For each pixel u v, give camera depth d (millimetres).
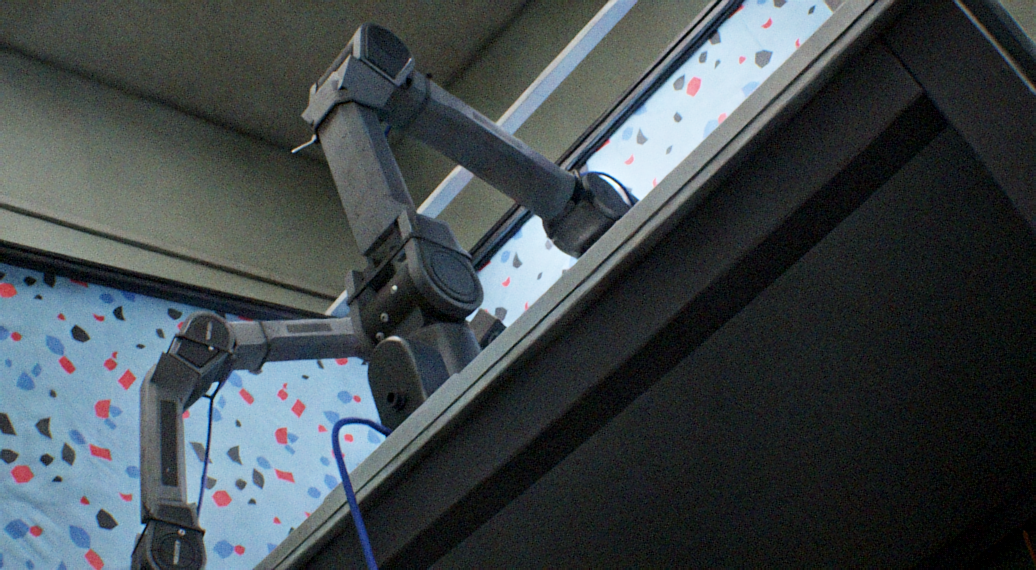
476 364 616
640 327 550
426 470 645
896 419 888
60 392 1660
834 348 730
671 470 795
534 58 3403
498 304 2154
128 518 1594
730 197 526
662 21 3064
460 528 649
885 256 652
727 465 827
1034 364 922
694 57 1917
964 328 790
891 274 674
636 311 554
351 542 682
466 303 773
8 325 1670
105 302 1857
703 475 826
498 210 3356
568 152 2057
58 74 3016
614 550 890
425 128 1014
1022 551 2024
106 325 1824
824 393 785
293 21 3231
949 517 1241
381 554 659
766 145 516
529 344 591
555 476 734
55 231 2615
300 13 3216
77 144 2886
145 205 2935
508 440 601
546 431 586
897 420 891
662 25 3060
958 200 631
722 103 1851
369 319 793
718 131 525
